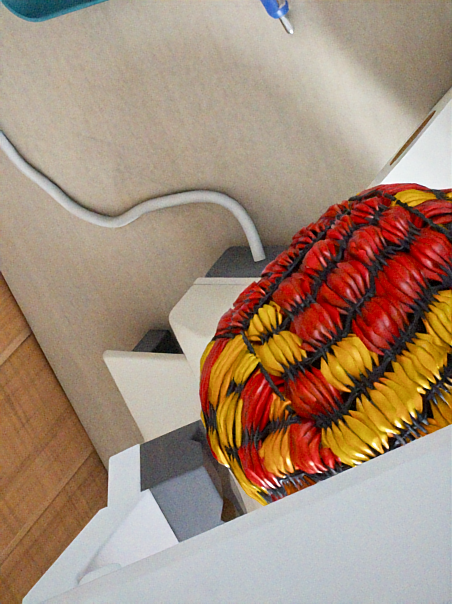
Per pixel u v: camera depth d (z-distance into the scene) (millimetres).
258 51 573
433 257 161
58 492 833
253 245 624
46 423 821
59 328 784
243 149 615
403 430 156
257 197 631
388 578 116
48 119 672
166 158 646
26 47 647
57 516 830
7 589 794
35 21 609
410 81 542
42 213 723
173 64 604
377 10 528
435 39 523
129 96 632
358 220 173
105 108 645
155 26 595
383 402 155
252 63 580
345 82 560
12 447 797
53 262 746
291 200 620
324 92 569
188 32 587
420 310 158
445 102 489
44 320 787
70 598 138
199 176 642
